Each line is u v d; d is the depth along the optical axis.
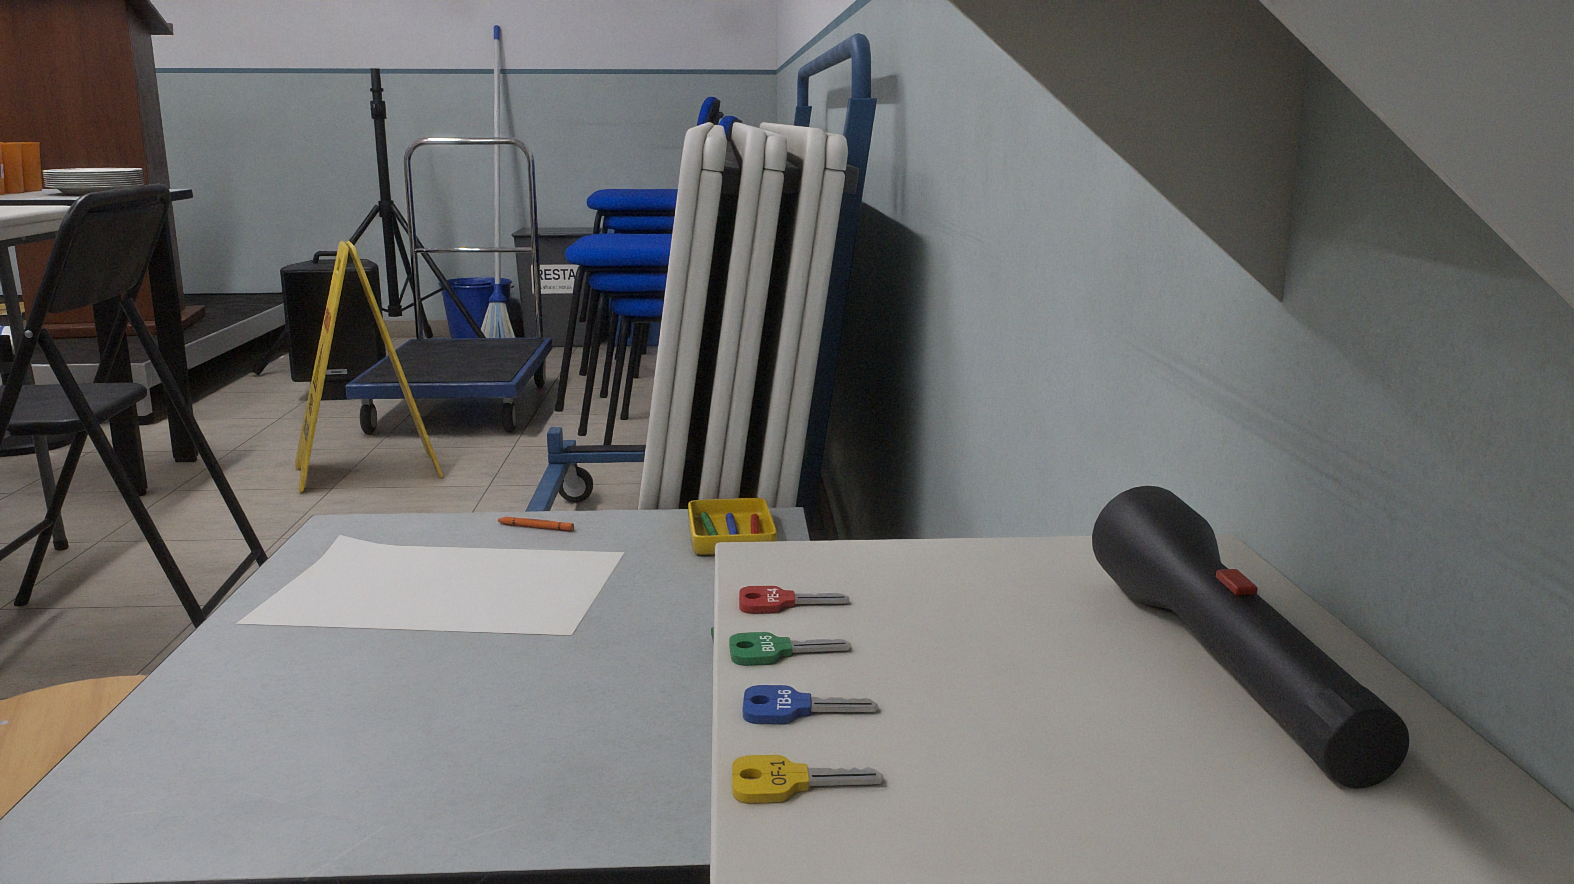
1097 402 0.785
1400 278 0.432
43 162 4.143
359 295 4.136
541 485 2.755
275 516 2.992
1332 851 0.326
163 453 3.553
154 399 4.232
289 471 3.373
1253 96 0.501
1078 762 0.371
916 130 1.498
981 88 1.121
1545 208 0.275
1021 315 0.982
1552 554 0.354
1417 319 0.421
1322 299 0.488
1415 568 0.425
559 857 0.742
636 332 3.857
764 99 5.262
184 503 3.093
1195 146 0.505
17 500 3.116
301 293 4.105
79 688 1.414
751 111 5.272
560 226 5.351
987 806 0.348
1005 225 1.033
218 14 5.058
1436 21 0.263
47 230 2.578
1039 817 0.342
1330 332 0.482
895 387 1.714
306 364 4.166
